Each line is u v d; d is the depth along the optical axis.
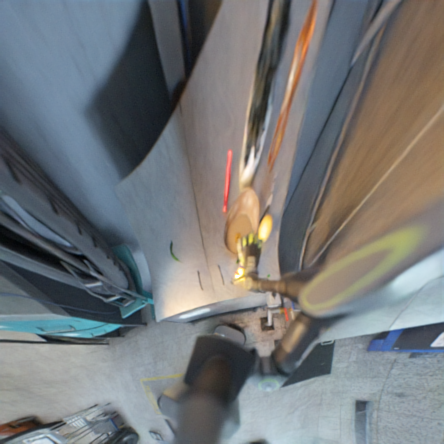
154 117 0.511
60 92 0.506
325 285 0.135
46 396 2.341
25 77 0.505
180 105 0.461
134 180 0.505
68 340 1.322
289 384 1.436
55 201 0.424
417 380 1.224
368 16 0.496
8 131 0.563
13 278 0.626
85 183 0.594
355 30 0.572
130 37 0.469
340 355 1.215
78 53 0.479
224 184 0.455
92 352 1.846
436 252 0.103
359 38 0.501
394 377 1.233
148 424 2.191
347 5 0.544
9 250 0.541
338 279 0.127
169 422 1.986
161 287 0.612
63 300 0.692
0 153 0.388
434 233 0.105
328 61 0.573
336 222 0.512
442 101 0.413
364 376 1.258
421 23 0.477
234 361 0.244
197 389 0.099
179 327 1.440
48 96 0.512
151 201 0.506
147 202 0.510
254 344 1.372
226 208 0.464
